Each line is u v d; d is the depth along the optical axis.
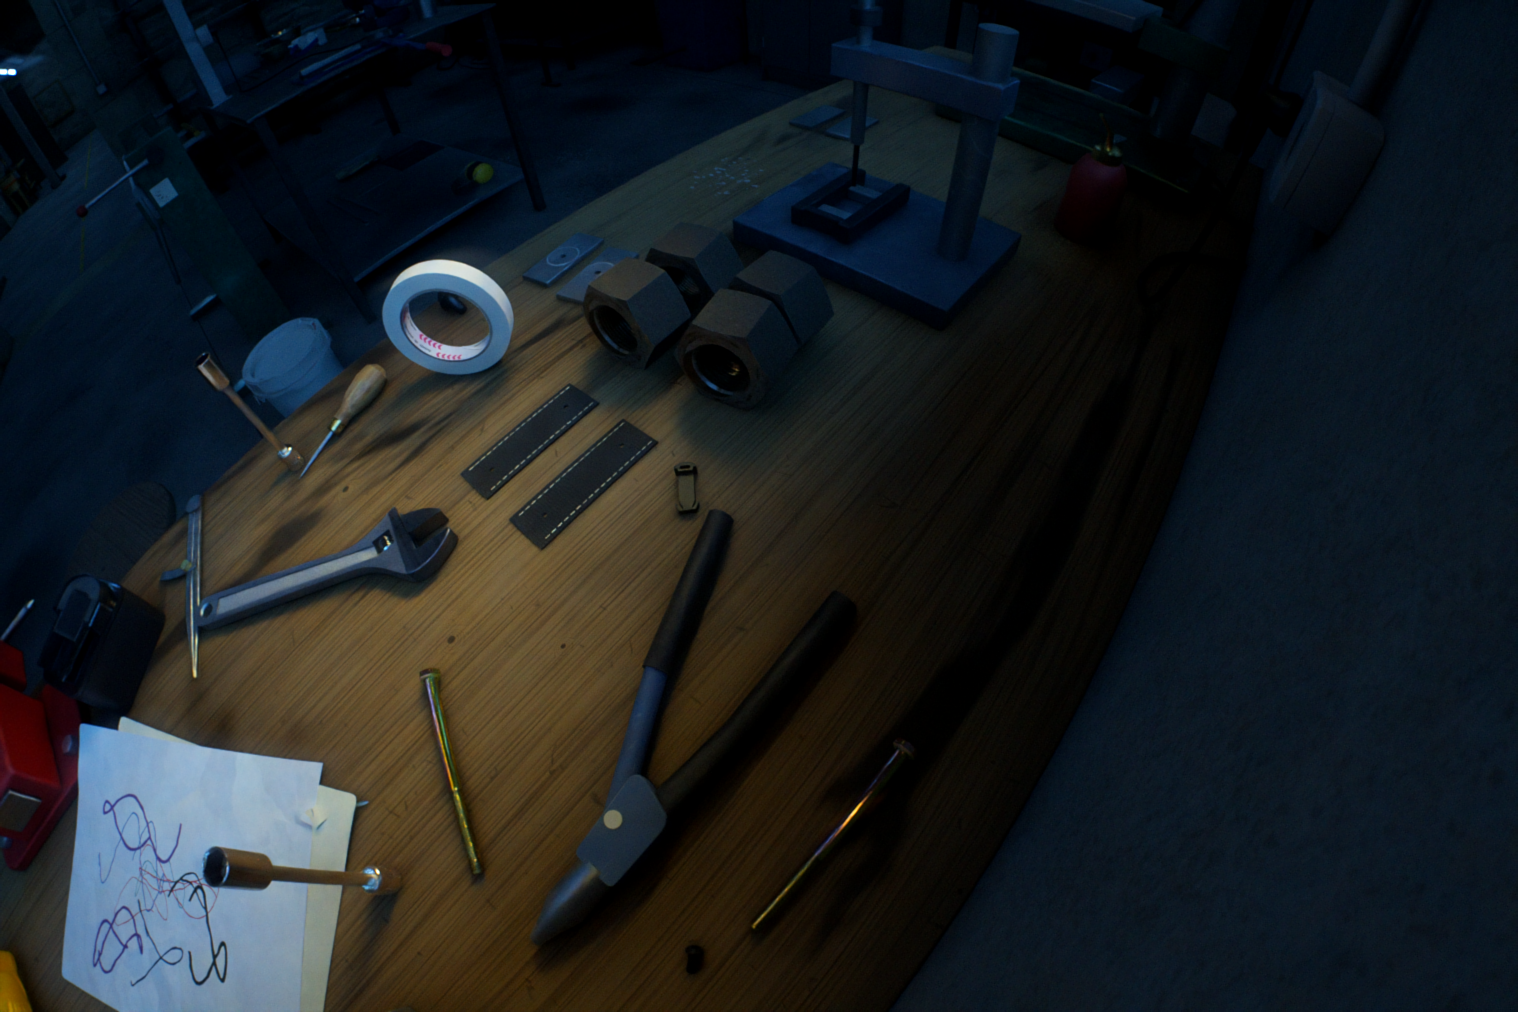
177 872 0.269
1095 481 0.423
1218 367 0.482
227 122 2.960
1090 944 0.147
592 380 0.487
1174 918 0.119
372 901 0.279
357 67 3.520
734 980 0.265
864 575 0.387
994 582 0.382
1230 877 0.110
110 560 0.707
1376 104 0.245
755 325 0.406
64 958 0.215
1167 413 0.460
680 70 3.225
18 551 1.456
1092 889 0.172
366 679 0.352
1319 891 0.079
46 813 0.263
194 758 0.313
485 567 0.396
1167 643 0.255
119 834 0.276
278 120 3.281
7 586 1.368
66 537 1.483
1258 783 0.123
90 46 1.786
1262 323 0.380
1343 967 0.062
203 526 0.422
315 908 0.272
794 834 0.306
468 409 0.476
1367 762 0.088
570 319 0.532
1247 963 0.085
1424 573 0.097
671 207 0.635
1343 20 0.435
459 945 0.270
